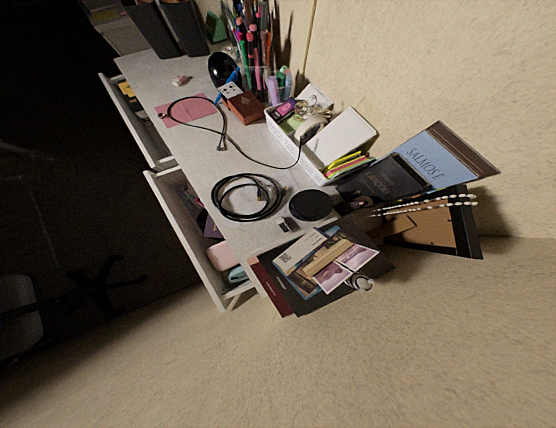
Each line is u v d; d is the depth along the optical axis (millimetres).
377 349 124
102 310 874
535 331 96
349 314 175
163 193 389
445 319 126
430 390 89
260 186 334
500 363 89
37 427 204
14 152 1228
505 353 92
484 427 71
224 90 375
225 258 357
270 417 109
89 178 1174
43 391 310
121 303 961
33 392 326
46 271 997
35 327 549
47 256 1020
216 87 407
